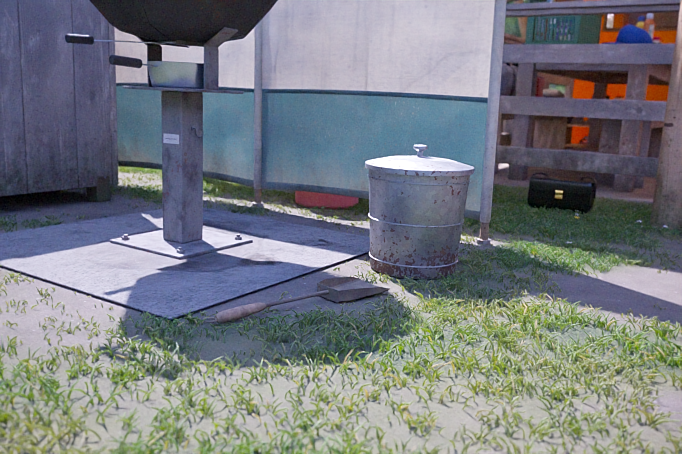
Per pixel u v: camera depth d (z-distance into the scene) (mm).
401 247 1554
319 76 2198
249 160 2491
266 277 1510
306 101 2253
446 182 1516
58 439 794
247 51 2409
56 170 2267
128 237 1782
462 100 1959
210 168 2593
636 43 3331
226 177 2562
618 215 2576
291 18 2243
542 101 3353
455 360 1066
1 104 2072
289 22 2251
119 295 1332
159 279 1457
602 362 1077
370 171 1597
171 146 1734
